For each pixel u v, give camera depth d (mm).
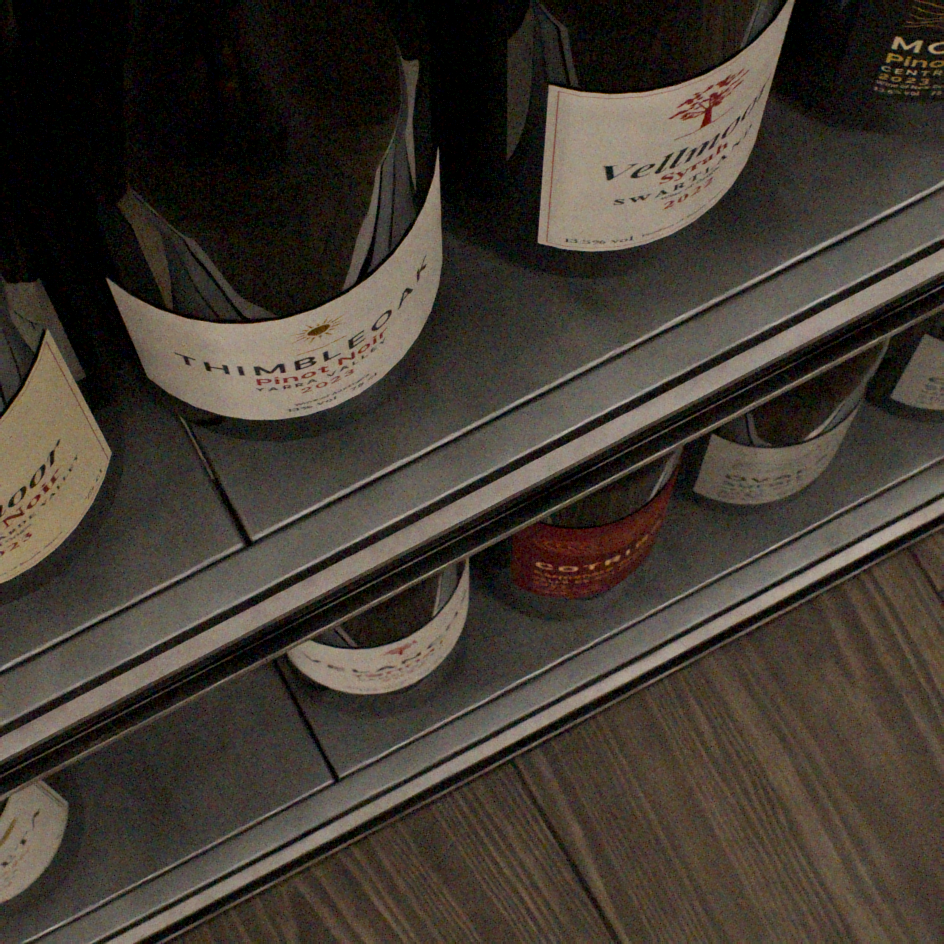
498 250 598
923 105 590
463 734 967
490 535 622
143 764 965
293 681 973
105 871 954
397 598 775
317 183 447
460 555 622
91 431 540
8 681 578
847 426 916
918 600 1042
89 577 585
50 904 951
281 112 427
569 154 524
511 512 626
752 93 528
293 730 968
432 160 506
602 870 1013
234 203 443
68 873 947
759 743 1026
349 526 588
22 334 464
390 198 479
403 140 463
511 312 602
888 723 1028
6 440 486
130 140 431
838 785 1021
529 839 1016
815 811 1019
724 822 1018
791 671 1034
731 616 979
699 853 1014
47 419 501
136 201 446
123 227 461
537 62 486
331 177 448
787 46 590
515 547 875
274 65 419
